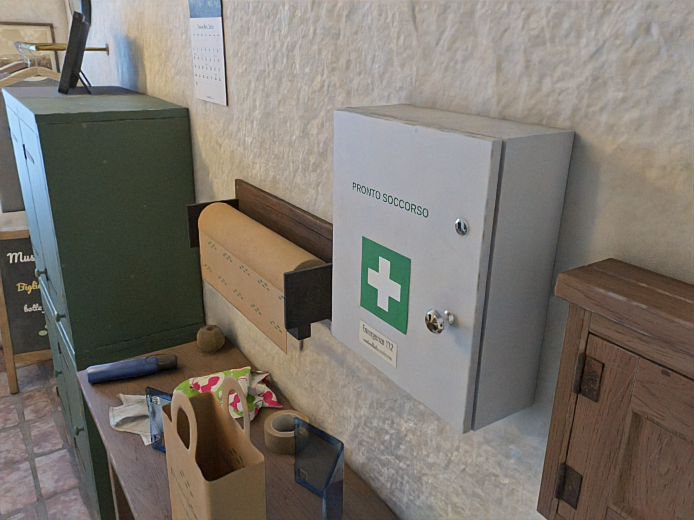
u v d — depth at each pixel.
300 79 1.274
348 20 1.089
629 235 0.699
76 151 1.750
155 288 2.015
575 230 0.760
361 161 0.886
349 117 0.892
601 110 0.701
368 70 1.066
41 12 3.193
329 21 1.142
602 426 0.670
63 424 2.913
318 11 1.168
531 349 0.827
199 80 1.757
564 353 0.699
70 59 2.104
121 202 1.866
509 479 0.948
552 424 0.734
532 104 0.781
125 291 1.961
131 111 1.799
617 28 0.667
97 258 1.878
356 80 1.102
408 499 1.212
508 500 0.959
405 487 1.214
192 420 0.990
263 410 1.589
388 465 1.255
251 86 1.481
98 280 1.901
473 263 0.723
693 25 0.602
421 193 0.782
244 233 1.365
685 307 0.585
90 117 1.743
